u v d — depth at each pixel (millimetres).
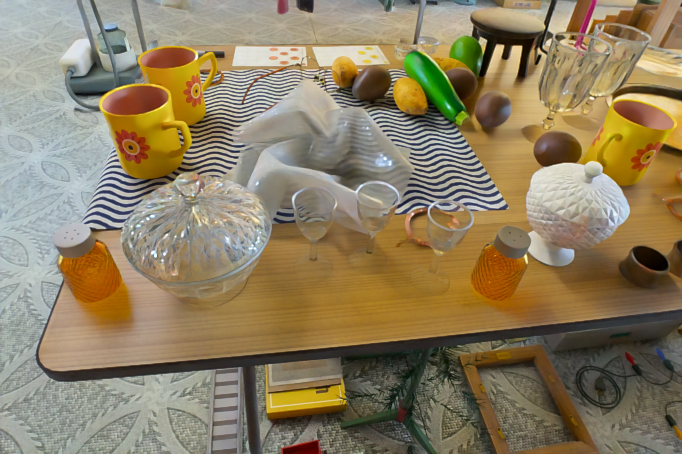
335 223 538
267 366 1122
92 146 1901
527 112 779
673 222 573
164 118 538
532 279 486
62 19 3050
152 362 390
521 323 442
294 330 423
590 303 465
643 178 645
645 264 509
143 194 558
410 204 570
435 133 705
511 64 939
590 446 1039
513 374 1198
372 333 425
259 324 426
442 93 721
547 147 610
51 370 378
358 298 455
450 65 797
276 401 1062
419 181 608
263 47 933
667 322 1230
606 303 466
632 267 485
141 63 631
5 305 1275
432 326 434
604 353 1260
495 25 823
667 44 2260
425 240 524
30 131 1968
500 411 1119
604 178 459
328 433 1059
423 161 644
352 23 3231
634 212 584
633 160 592
